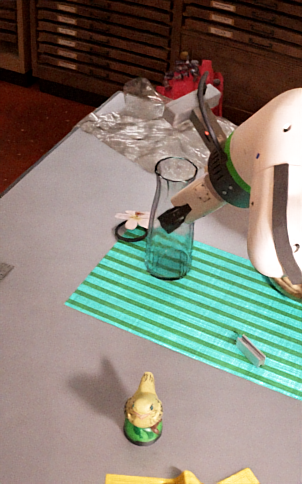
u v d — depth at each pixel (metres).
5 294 1.192
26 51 3.342
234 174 0.934
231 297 1.209
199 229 1.339
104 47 3.114
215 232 1.335
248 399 1.052
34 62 3.330
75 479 0.936
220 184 0.969
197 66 2.722
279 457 0.975
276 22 2.658
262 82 2.851
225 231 1.338
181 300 1.199
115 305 1.184
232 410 1.036
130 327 1.149
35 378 1.064
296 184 0.807
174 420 1.019
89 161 1.486
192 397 1.052
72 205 1.376
